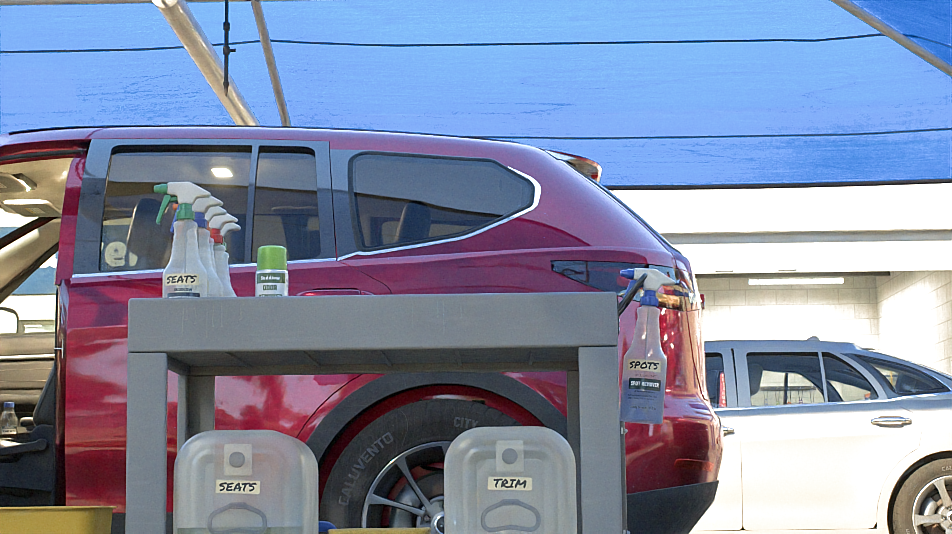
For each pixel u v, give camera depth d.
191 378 4.106
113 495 5.471
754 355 11.285
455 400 5.468
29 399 7.053
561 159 5.943
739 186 14.586
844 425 10.930
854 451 10.898
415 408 5.454
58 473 5.529
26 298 17.967
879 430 10.913
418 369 4.099
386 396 5.470
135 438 3.491
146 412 3.497
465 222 7.064
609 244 5.638
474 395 5.718
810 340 11.338
